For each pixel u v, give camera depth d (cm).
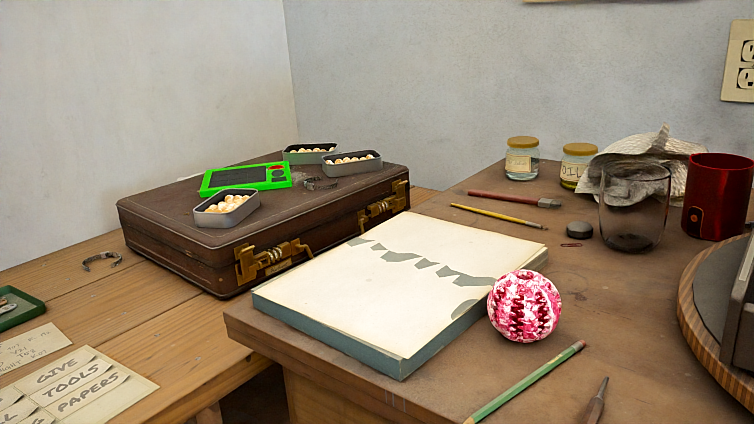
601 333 57.3
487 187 98.1
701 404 47.3
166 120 123.3
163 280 95.9
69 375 72.9
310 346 58.4
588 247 74.9
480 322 60.4
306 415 66.1
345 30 131.8
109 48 111.3
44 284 97.3
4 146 100.6
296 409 67.1
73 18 105.4
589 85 101.3
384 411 53.0
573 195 92.2
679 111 93.6
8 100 99.8
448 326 56.6
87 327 83.6
